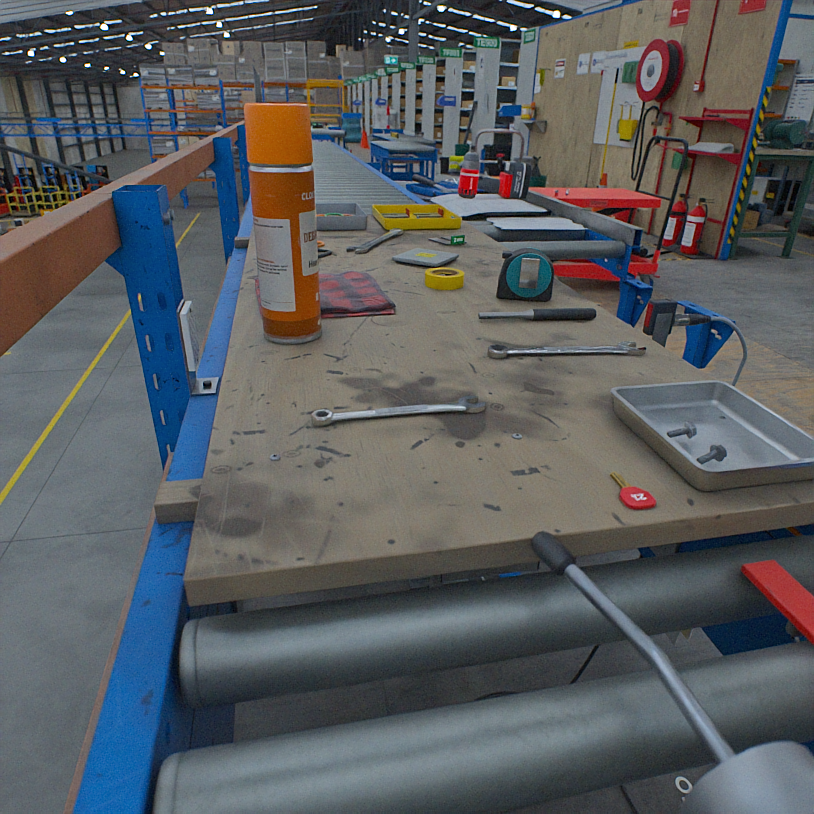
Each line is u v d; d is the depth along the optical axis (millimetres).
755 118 4610
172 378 1097
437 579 1088
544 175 8449
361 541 355
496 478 419
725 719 298
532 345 655
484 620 353
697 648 1378
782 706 305
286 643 332
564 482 417
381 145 6329
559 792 283
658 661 282
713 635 631
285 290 614
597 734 287
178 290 1071
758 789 207
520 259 780
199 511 377
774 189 7537
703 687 307
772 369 2922
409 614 350
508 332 693
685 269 4768
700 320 713
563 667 1324
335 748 274
